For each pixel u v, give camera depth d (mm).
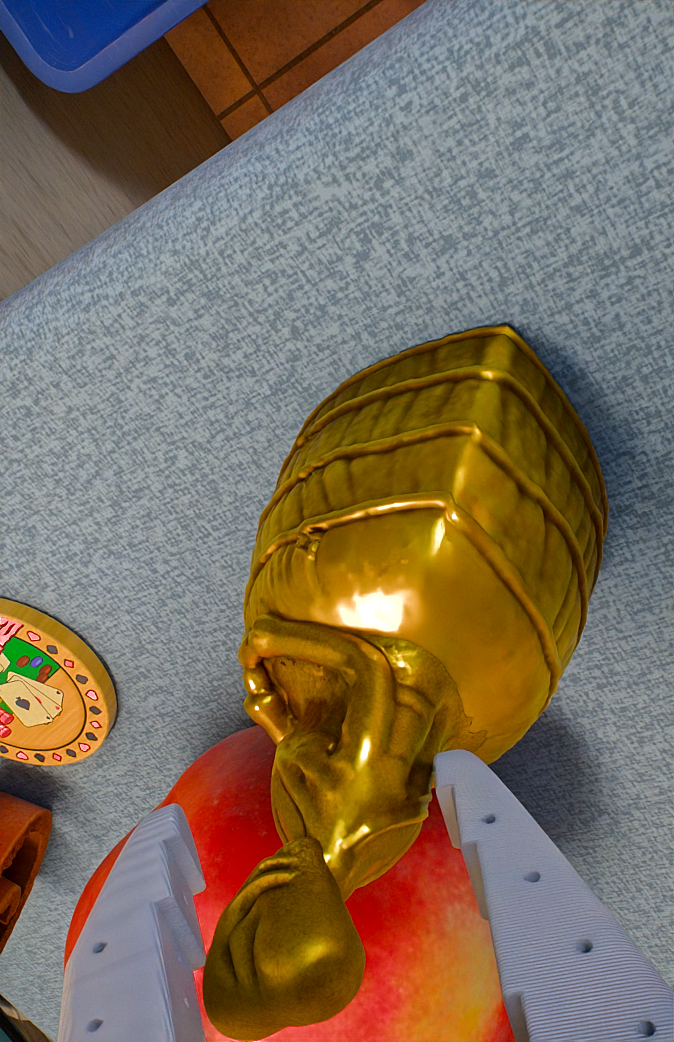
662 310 167
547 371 176
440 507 148
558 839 245
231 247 180
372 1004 176
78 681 248
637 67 149
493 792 131
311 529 156
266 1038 175
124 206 889
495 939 114
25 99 834
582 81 152
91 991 123
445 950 182
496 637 149
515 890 118
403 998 177
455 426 156
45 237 798
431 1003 179
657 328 169
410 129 161
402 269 174
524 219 164
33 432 215
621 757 225
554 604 159
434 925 182
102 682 249
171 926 134
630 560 195
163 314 191
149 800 277
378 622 148
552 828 243
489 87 155
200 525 218
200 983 178
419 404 165
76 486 221
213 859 185
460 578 146
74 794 284
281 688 161
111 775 275
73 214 833
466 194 165
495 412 161
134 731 263
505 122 157
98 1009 120
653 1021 103
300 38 998
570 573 164
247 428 201
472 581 146
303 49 1003
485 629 148
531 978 109
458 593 146
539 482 162
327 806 135
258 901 129
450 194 165
